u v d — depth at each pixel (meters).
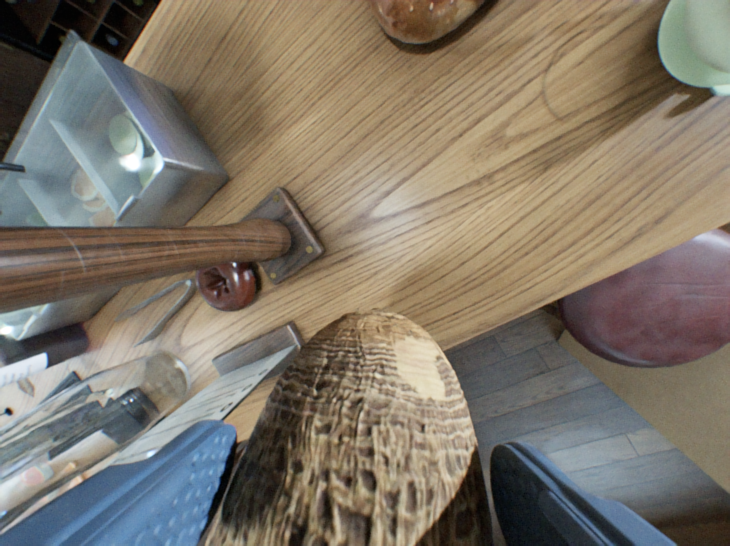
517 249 0.224
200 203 0.286
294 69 0.238
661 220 0.195
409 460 0.059
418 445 0.062
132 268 0.120
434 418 0.068
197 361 0.355
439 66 0.209
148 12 0.947
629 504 1.312
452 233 0.235
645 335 0.479
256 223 0.217
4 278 0.082
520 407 1.343
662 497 1.263
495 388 1.354
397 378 0.072
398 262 0.253
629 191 0.196
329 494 0.055
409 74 0.215
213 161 0.266
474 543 0.058
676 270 0.446
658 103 0.181
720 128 0.176
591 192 0.202
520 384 1.316
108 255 0.110
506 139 0.208
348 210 0.254
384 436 0.061
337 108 0.236
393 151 0.232
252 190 0.276
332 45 0.225
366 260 0.261
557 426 1.316
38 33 0.842
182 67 0.265
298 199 0.265
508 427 1.384
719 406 0.602
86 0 0.886
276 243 0.229
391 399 0.066
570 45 0.186
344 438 0.060
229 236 0.182
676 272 0.447
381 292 0.265
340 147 0.243
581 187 0.203
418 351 0.085
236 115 0.262
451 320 0.253
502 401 1.360
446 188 0.227
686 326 0.460
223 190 0.285
